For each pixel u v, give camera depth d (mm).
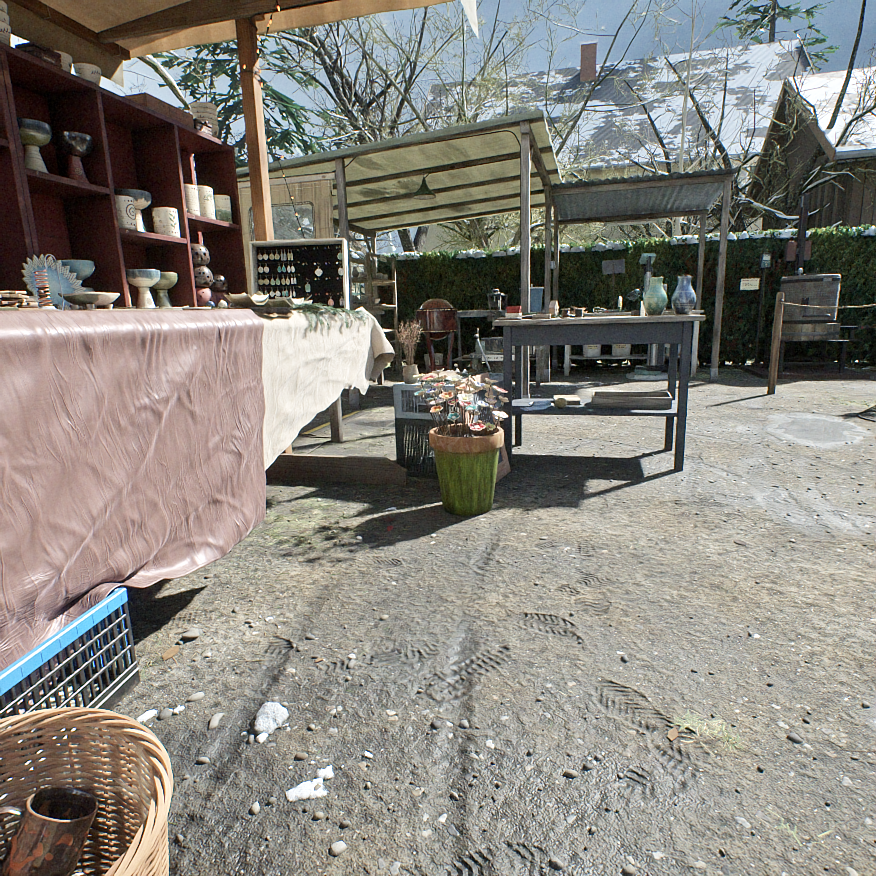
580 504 2436
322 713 1196
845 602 1576
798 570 1773
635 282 7610
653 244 7541
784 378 6308
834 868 836
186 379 1478
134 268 2381
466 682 1283
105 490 1247
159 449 1419
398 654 1397
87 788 789
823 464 2928
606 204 6897
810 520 2178
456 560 1920
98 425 1231
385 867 858
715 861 852
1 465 1017
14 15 2391
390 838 905
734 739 1090
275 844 901
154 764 695
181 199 2335
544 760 1053
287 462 2926
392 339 8933
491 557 1935
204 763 1069
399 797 982
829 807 937
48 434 1116
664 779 1003
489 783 1005
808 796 959
